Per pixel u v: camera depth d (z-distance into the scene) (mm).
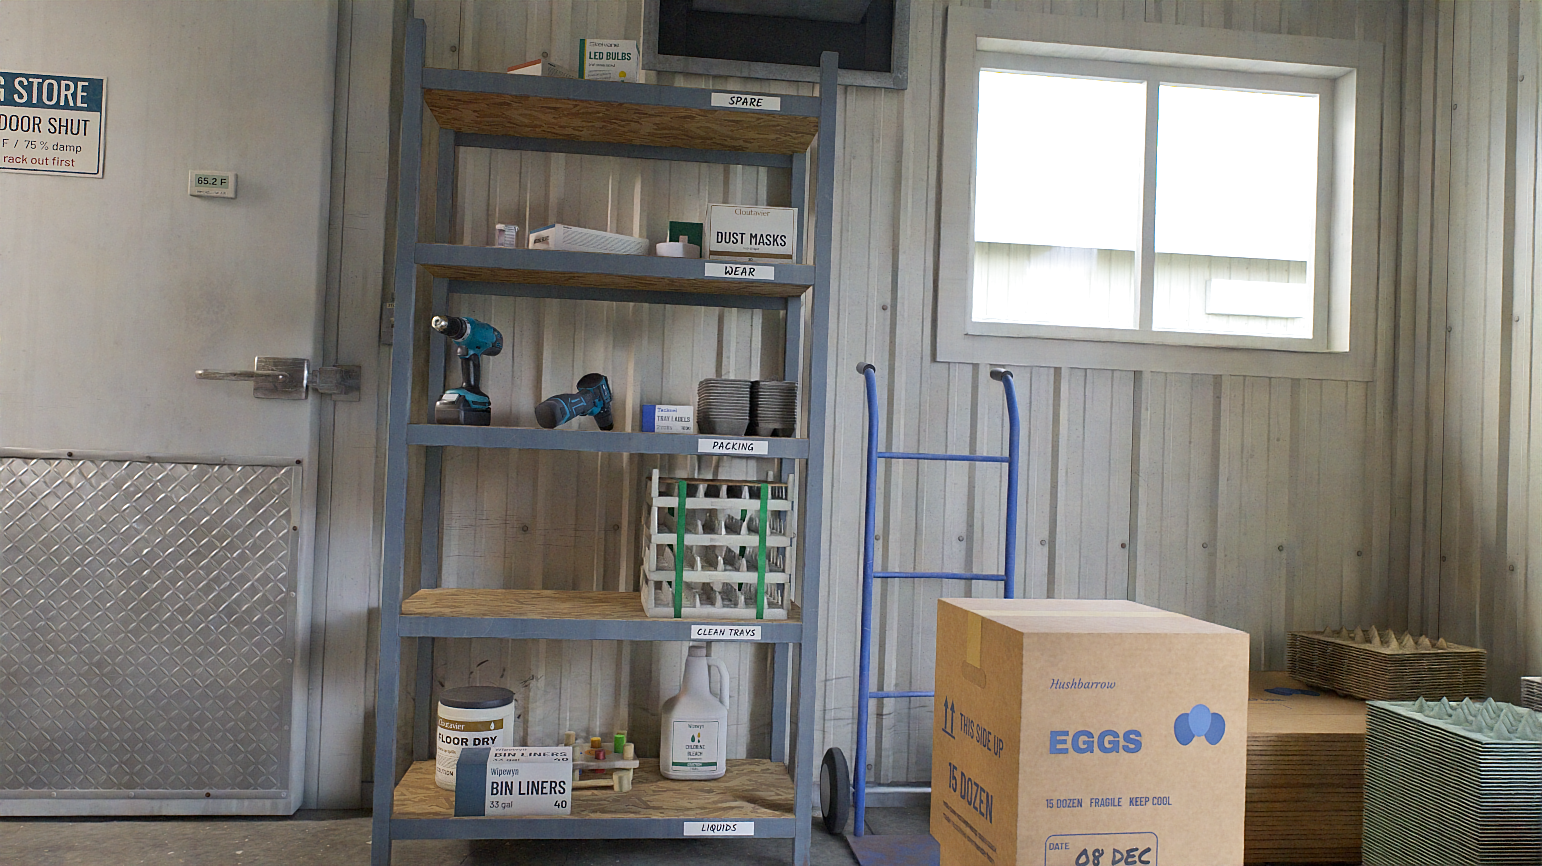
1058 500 2978
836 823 2616
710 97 2401
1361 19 3120
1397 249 3123
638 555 2860
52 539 2569
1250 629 3058
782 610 2445
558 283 2765
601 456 2851
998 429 2981
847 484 2930
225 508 2616
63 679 2568
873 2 2958
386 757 2299
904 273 2937
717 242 2444
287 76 2648
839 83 2911
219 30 2631
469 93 2462
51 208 2581
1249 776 2255
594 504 2850
